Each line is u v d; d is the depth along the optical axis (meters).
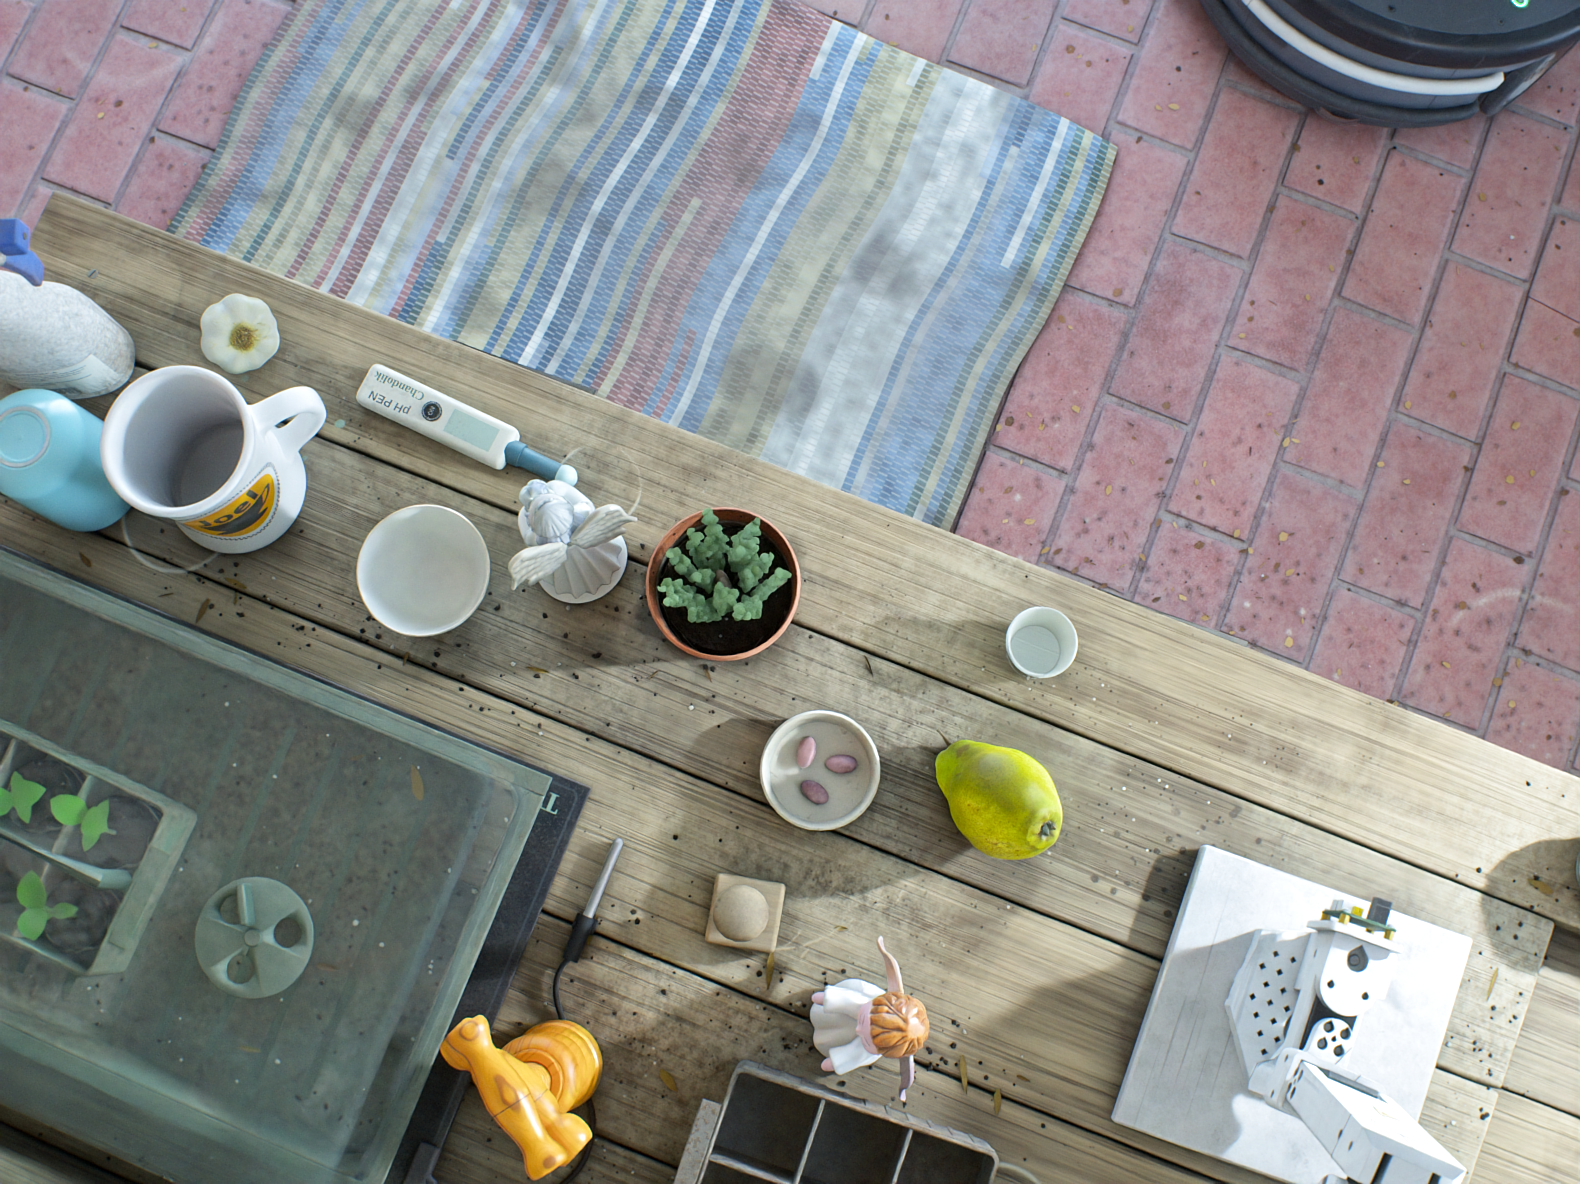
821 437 2.024
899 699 1.092
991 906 1.069
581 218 2.072
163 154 2.094
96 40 2.121
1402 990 1.045
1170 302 2.061
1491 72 1.918
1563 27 1.846
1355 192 2.086
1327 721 1.090
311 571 1.106
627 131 2.092
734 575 1.041
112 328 1.089
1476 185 2.089
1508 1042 1.055
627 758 1.085
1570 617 1.995
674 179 2.081
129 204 2.082
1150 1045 1.039
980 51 2.117
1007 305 2.050
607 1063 1.052
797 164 2.085
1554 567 2.005
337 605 1.102
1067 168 2.081
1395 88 1.926
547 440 1.121
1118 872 1.073
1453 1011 1.058
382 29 2.114
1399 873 1.073
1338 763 1.085
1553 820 1.079
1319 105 2.052
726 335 2.047
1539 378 2.048
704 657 1.017
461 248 2.065
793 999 1.059
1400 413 2.040
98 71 2.113
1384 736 1.088
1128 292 2.063
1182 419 2.035
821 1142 1.041
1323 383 2.044
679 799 1.081
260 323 1.103
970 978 1.062
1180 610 1.995
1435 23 1.843
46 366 1.054
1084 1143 1.044
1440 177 2.090
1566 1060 1.082
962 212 2.073
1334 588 2.002
